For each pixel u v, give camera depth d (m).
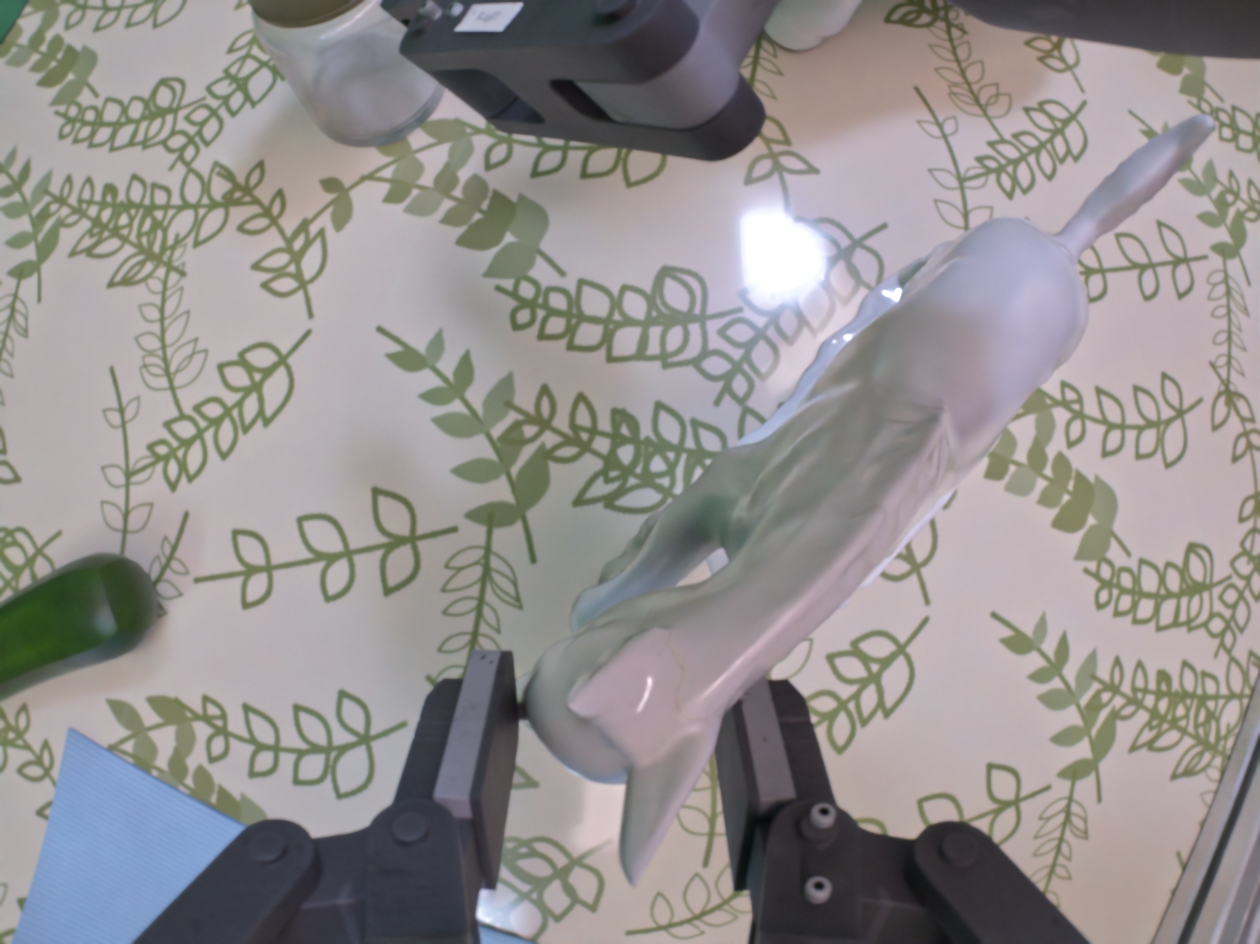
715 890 0.292
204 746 0.293
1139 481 0.315
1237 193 0.334
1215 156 0.336
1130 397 0.319
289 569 0.303
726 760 0.118
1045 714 0.302
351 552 0.304
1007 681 0.304
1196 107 0.339
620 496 0.309
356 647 0.300
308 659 0.299
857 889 0.080
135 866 0.283
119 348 0.311
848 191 0.325
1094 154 0.332
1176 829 0.297
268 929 0.073
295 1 0.218
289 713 0.296
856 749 0.300
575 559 0.306
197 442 0.308
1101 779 0.299
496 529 0.307
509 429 0.311
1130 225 0.329
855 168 0.327
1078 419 0.317
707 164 0.325
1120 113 0.336
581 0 0.081
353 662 0.300
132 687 0.295
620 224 0.321
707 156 0.092
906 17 0.338
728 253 0.321
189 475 0.306
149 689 0.295
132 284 0.315
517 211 0.321
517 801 0.295
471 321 0.315
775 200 0.324
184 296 0.314
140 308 0.313
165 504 0.304
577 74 0.086
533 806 0.295
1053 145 0.332
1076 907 0.292
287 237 0.318
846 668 0.303
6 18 0.325
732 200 0.323
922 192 0.326
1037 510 0.312
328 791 0.293
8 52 0.328
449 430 0.310
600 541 0.307
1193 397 0.320
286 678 0.298
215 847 0.286
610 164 0.324
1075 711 0.303
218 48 0.329
